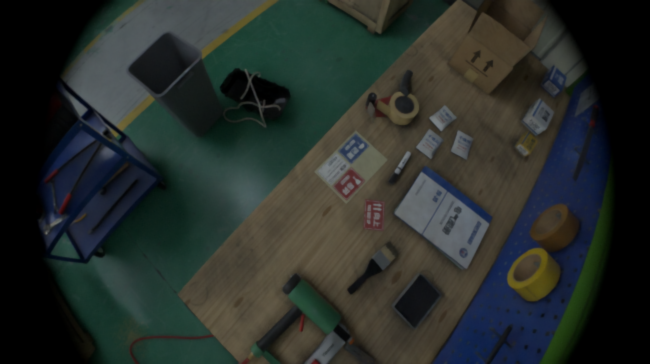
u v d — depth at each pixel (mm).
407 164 923
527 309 530
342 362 744
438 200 863
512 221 887
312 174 894
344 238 842
